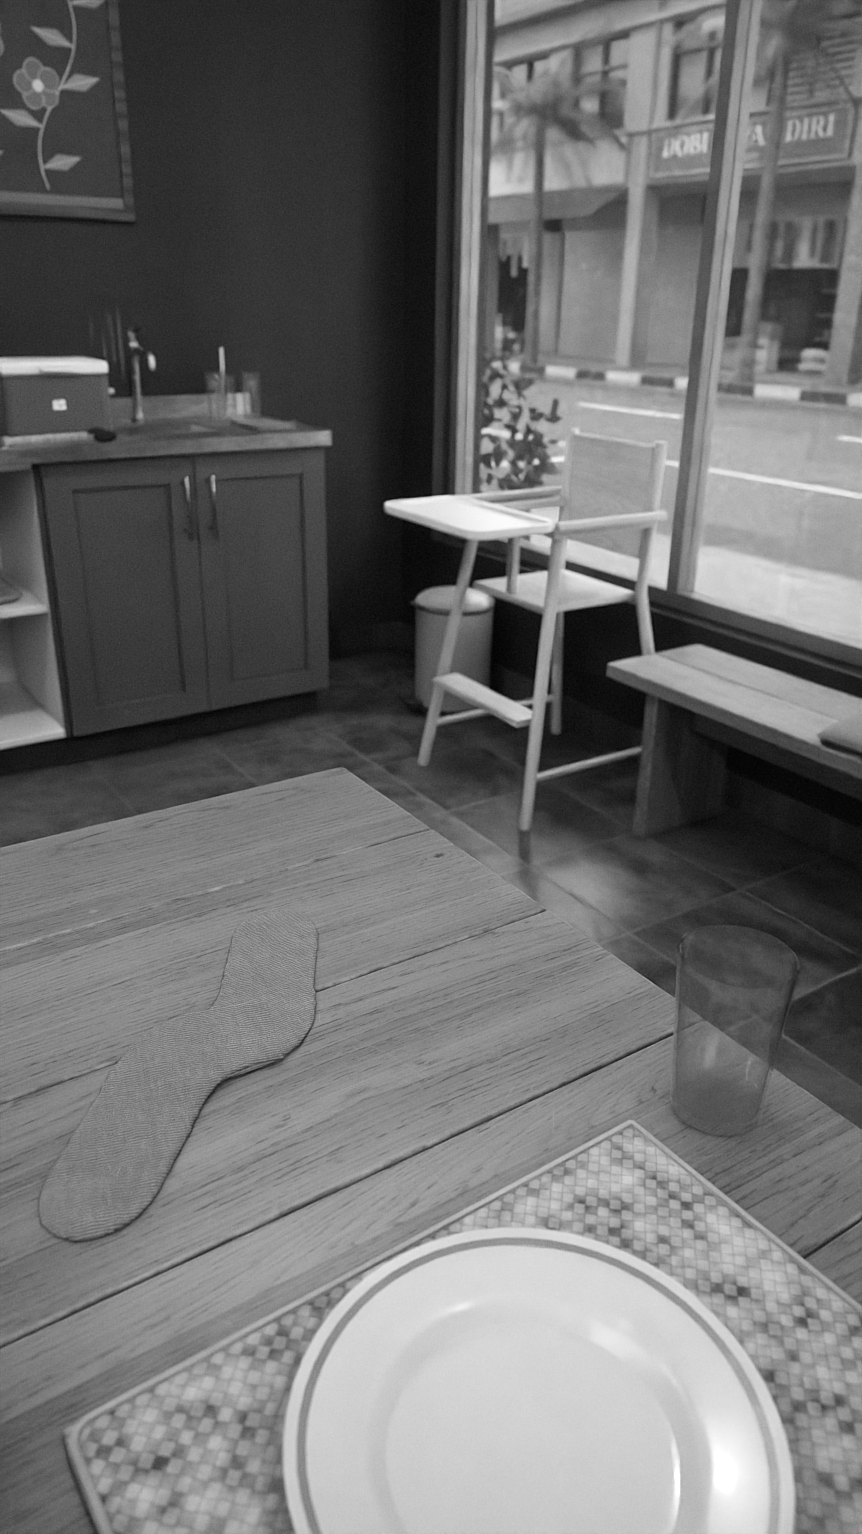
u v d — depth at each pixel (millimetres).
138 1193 620
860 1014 2032
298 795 1125
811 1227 609
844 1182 640
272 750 3167
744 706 2354
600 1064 737
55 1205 610
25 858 990
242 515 3032
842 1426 497
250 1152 655
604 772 3057
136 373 3113
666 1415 497
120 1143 656
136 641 2984
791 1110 697
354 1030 766
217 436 2891
